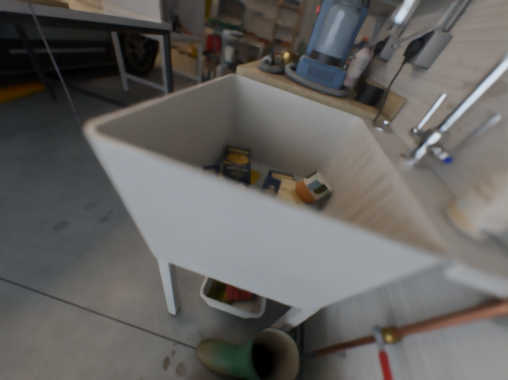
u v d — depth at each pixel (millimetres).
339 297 336
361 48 1044
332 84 685
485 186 239
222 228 272
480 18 431
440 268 226
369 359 408
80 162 1242
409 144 519
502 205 216
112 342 668
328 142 699
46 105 1615
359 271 260
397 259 222
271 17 4288
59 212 962
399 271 237
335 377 490
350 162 567
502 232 267
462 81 420
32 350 609
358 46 1049
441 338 294
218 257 347
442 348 289
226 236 285
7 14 548
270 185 473
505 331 233
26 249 808
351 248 229
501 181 223
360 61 933
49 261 798
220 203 232
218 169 464
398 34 802
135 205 289
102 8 889
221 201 229
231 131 751
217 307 795
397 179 346
